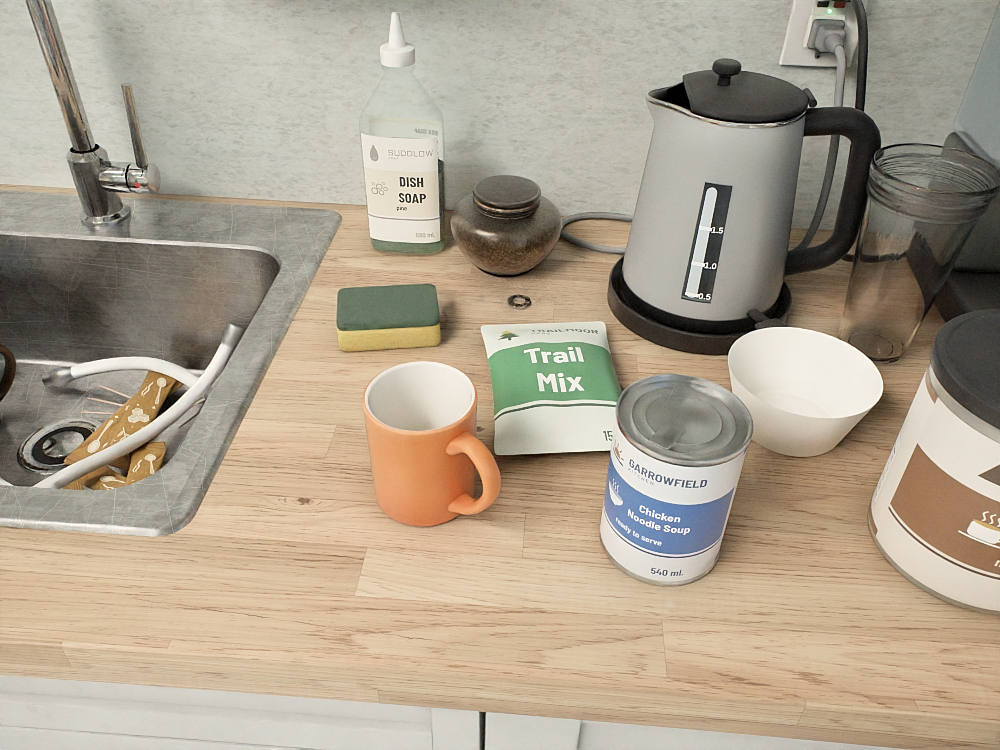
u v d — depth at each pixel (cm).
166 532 58.9
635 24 85.5
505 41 87.5
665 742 62.6
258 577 56.2
